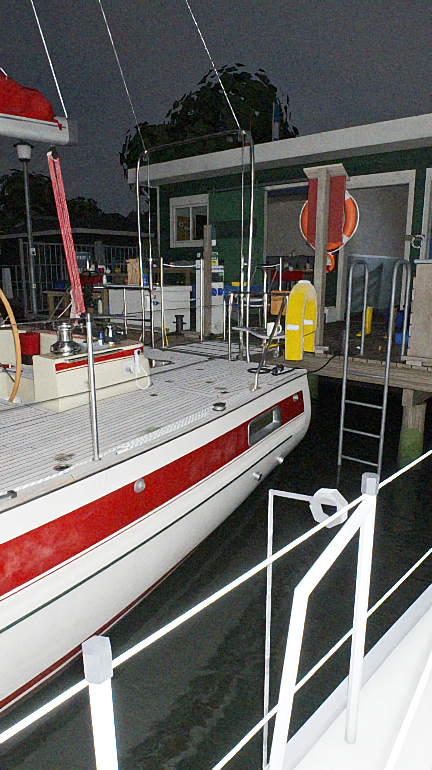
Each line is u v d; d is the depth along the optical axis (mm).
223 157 8503
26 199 8255
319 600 2887
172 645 2529
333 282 8266
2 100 3116
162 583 3040
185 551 2949
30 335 4150
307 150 7483
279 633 2619
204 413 2825
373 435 4635
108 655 503
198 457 2729
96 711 513
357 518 913
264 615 2759
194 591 2966
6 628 1756
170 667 2385
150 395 3313
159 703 2179
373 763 1026
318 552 3386
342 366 4956
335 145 7186
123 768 1879
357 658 1022
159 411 2949
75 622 2164
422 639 1390
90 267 9598
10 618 1773
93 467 2068
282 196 11973
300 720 2096
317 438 5693
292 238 12971
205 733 2034
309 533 796
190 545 2969
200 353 4963
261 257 9033
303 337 3586
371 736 1090
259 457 3359
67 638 2159
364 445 5470
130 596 2523
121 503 2233
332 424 6212
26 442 2406
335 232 4855
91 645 507
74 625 2166
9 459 2189
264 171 8751
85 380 3074
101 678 500
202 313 5766
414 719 1130
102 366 3198
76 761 1903
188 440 2619
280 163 8238
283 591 2969
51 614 2008
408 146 6973
